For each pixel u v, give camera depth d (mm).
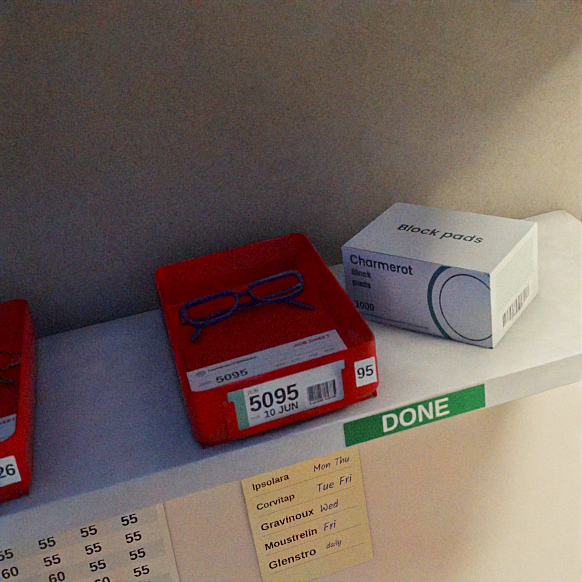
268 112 906
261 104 901
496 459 1148
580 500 1217
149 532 1039
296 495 1078
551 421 1151
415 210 907
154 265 932
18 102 836
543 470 1178
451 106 959
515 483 1173
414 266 812
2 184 859
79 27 827
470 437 1123
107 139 871
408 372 784
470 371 773
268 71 890
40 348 903
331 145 938
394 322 853
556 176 1028
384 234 866
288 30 881
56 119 851
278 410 724
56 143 859
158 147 888
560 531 1228
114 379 834
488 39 943
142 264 928
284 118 913
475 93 962
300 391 724
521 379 771
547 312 844
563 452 1176
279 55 888
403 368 790
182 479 712
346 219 974
